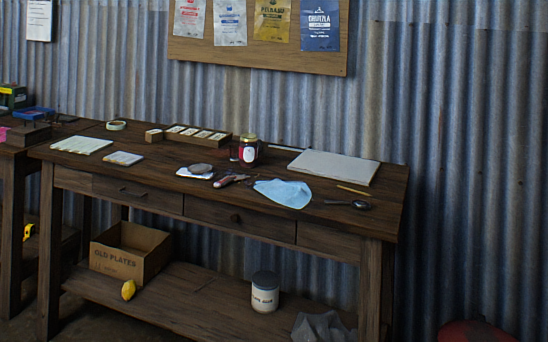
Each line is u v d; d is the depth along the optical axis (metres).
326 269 2.224
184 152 2.057
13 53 3.084
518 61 1.900
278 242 1.602
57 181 2.017
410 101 2.065
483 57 1.945
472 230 1.964
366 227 1.435
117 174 1.826
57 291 2.067
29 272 2.260
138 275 2.102
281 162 1.974
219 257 2.460
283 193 1.648
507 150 1.918
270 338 1.802
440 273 2.010
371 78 2.139
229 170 1.862
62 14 2.901
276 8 2.249
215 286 2.113
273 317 1.921
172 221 2.578
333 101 2.219
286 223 1.586
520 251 1.887
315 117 2.253
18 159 2.164
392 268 1.908
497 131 1.925
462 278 1.983
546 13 1.853
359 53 2.157
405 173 1.897
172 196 1.773
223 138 2.176
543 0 1.863
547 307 1.858
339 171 1.854
